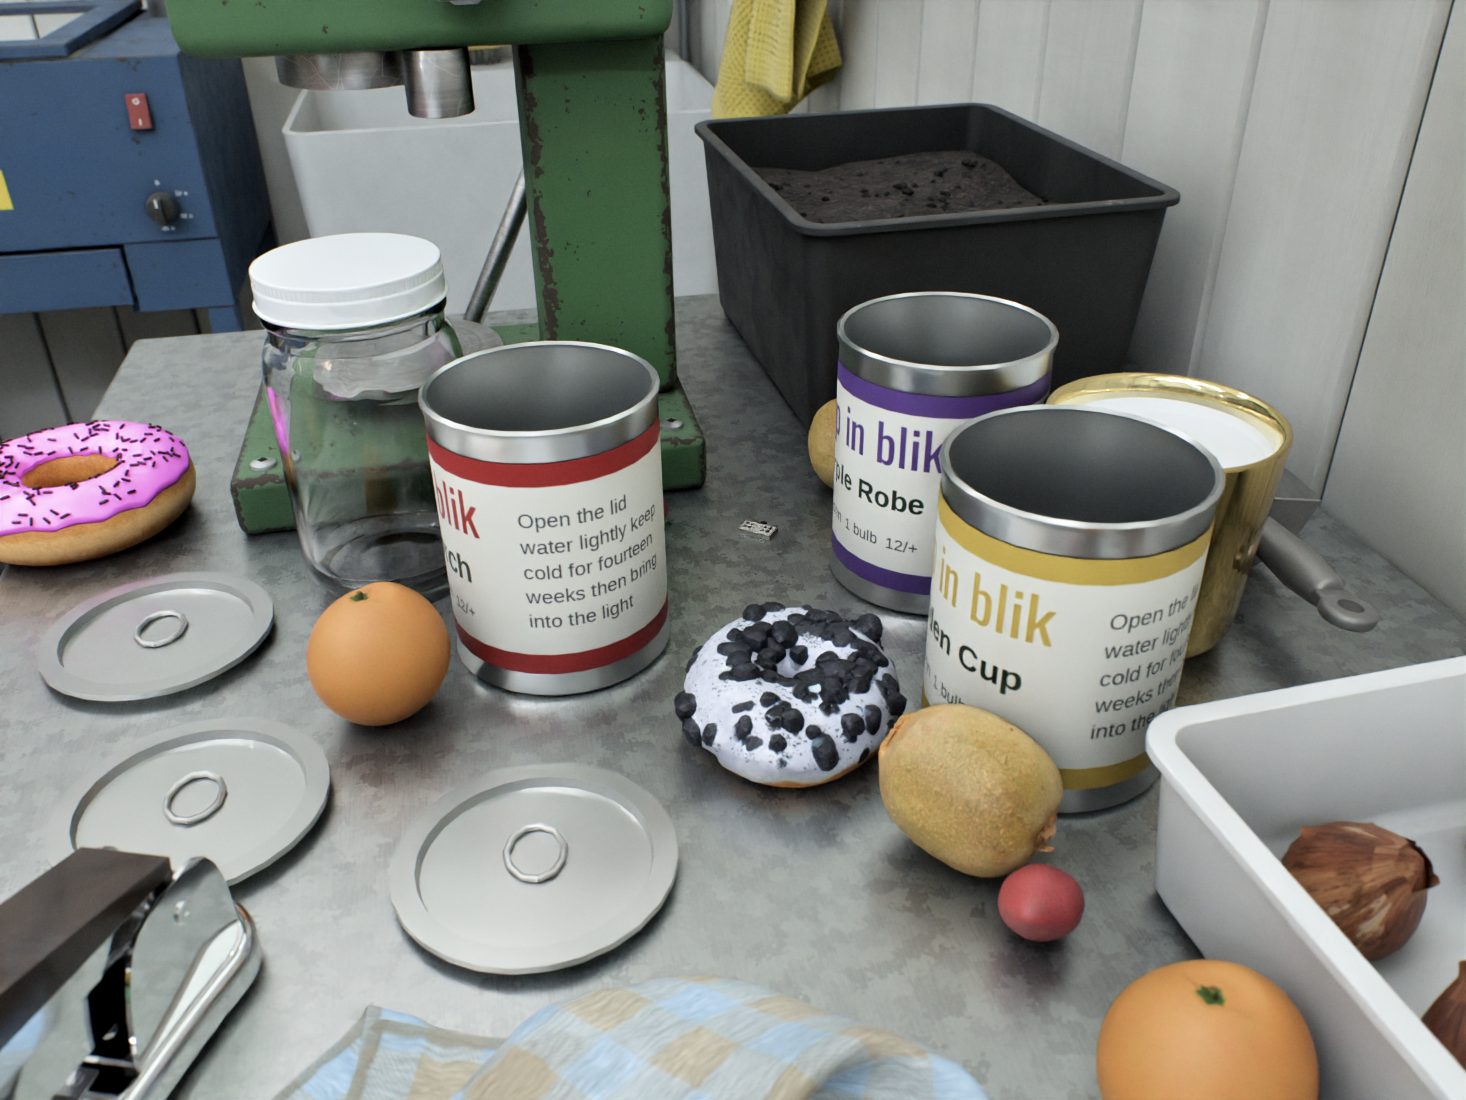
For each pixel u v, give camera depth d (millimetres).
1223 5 623
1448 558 515
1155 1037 284
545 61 543
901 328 529
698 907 378
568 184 572
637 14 513
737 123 784
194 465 644
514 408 491
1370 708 372
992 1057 331
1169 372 713
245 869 386
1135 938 365
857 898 380
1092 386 491
